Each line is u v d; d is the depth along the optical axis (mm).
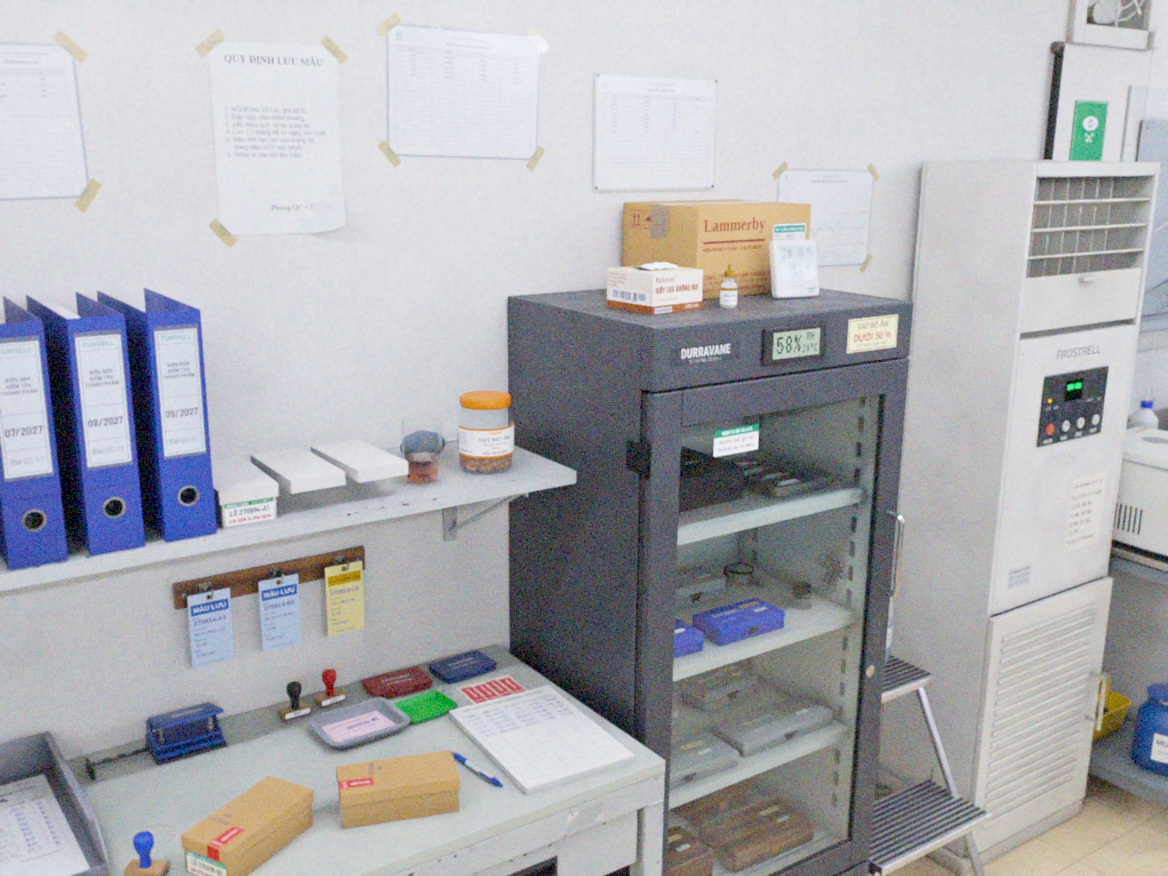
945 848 2937
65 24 1657
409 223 2030
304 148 1892
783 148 2497
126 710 1920
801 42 2464
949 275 2696
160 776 1828
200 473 1596
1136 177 2796
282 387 1958
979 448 2692
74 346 1468
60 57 1661
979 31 2781
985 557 2719
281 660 2064
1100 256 2838
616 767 1870
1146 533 2976
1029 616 2807
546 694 2089
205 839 1567
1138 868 2947
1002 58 2850
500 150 2101
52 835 1660
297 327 1952
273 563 2008
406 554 2167
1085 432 2804
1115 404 2865
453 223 2079
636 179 2284
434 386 2126
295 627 2028
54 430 1631
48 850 1625
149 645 1919
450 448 2095
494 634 2324
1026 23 2875
